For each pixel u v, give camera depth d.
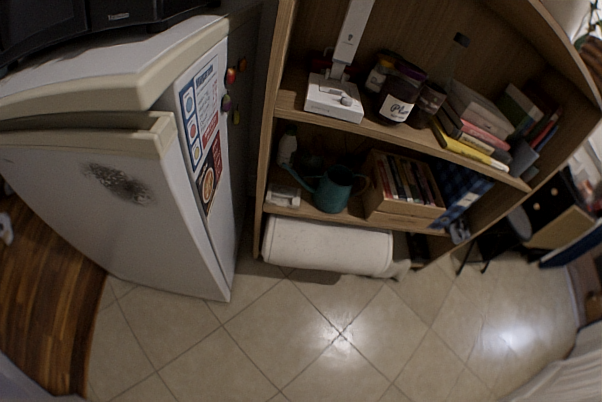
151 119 0.178
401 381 0.743
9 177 0.182
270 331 0.785
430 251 0.971
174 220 0.275
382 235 0.734
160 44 0.153
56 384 0.360
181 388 0.580
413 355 0.818
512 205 0.562
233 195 0.630
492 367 0.804
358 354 0.792
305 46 0.490
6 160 0.147
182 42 0.164
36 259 0.600
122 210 0.259
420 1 0.353
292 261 0.680
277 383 0.676
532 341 0.918
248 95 0.559
